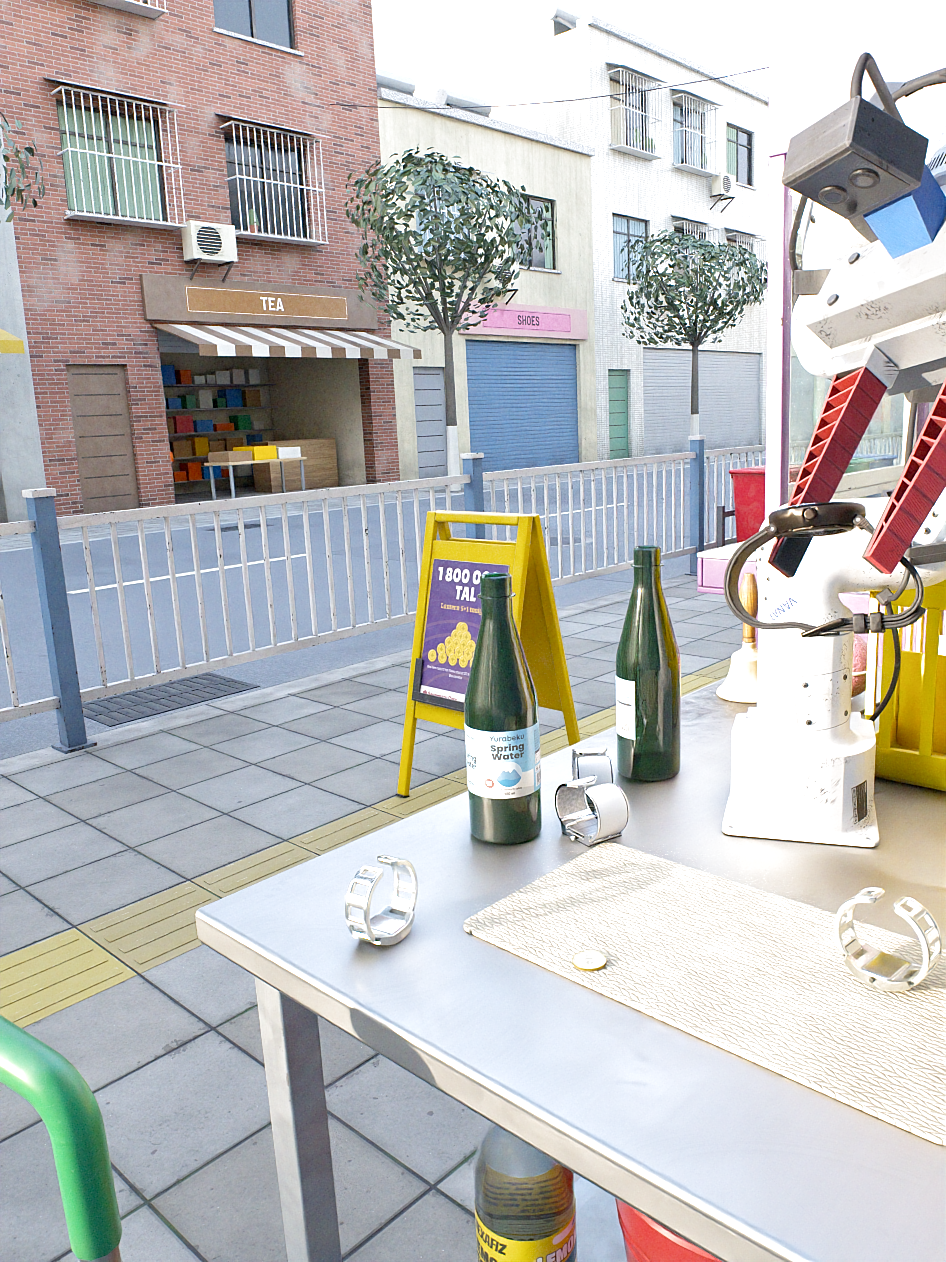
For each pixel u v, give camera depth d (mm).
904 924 677
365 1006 613
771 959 637
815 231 663
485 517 2713
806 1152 472
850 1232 423
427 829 877
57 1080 498
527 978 635
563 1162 505
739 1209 439
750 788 836
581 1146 493
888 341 441
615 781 972
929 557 774
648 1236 800
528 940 676
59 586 3385
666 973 628
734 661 1230
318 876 794
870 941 652
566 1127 501
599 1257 1023
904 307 422
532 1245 823
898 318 431
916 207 403
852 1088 511
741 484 6142
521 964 652
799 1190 448
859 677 1159
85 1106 499
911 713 1001
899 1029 558
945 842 800
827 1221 430
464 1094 553
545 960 650
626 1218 836
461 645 2752
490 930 692
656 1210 465
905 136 389
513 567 2638
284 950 682
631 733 959
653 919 696
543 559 2675
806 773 801
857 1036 554
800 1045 549
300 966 662
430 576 2860
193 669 3840
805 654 802
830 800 804
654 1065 543
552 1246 830
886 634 910
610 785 835
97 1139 502
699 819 871
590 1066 545
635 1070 539
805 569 786
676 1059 547
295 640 4202
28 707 3371
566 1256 844
